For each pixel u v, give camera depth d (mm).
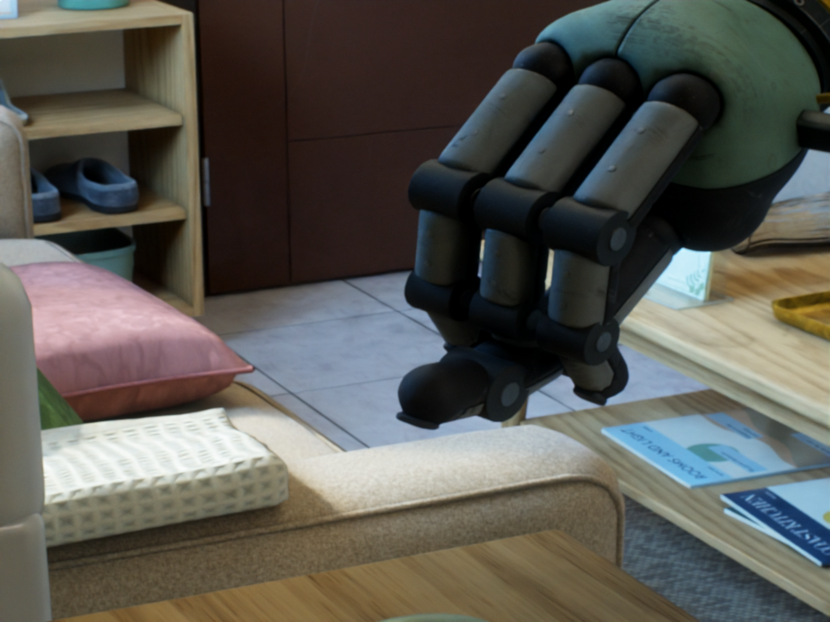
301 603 602
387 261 3856
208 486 1308
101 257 3345
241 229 3712
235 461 1319
